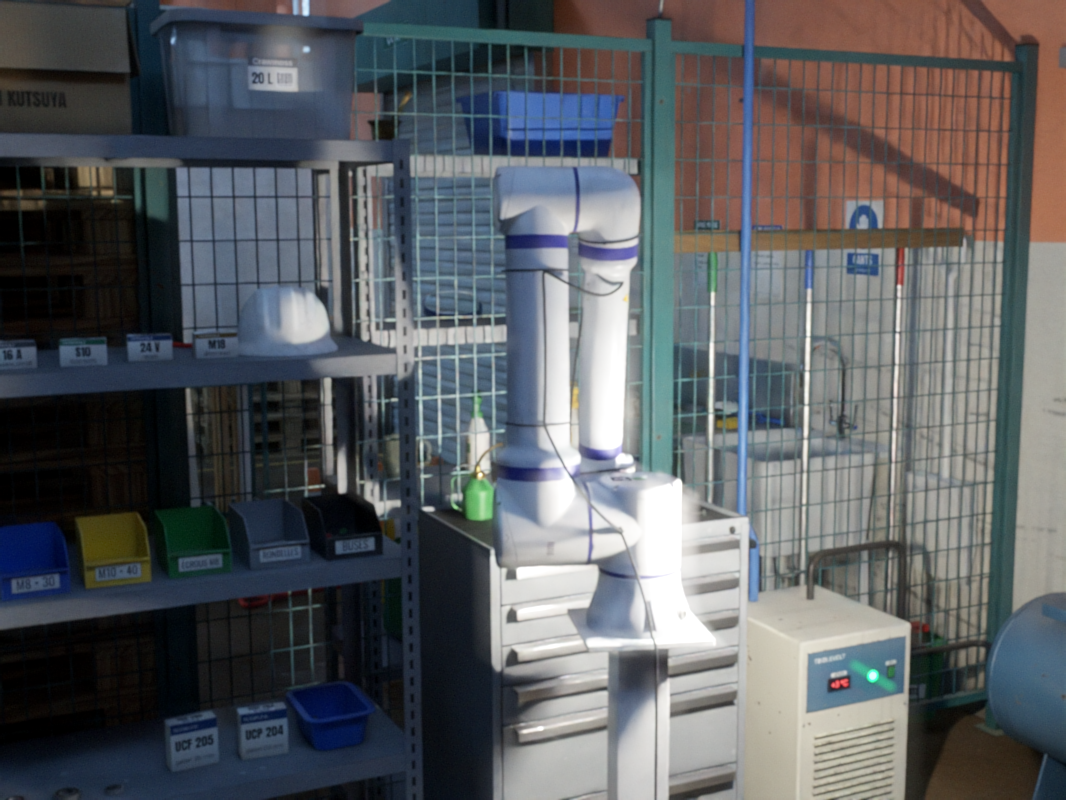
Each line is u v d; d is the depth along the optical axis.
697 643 2.392
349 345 2.869
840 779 3.367
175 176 2.914
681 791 3.088
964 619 4.414
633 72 6.173
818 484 4.480
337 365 2.637
